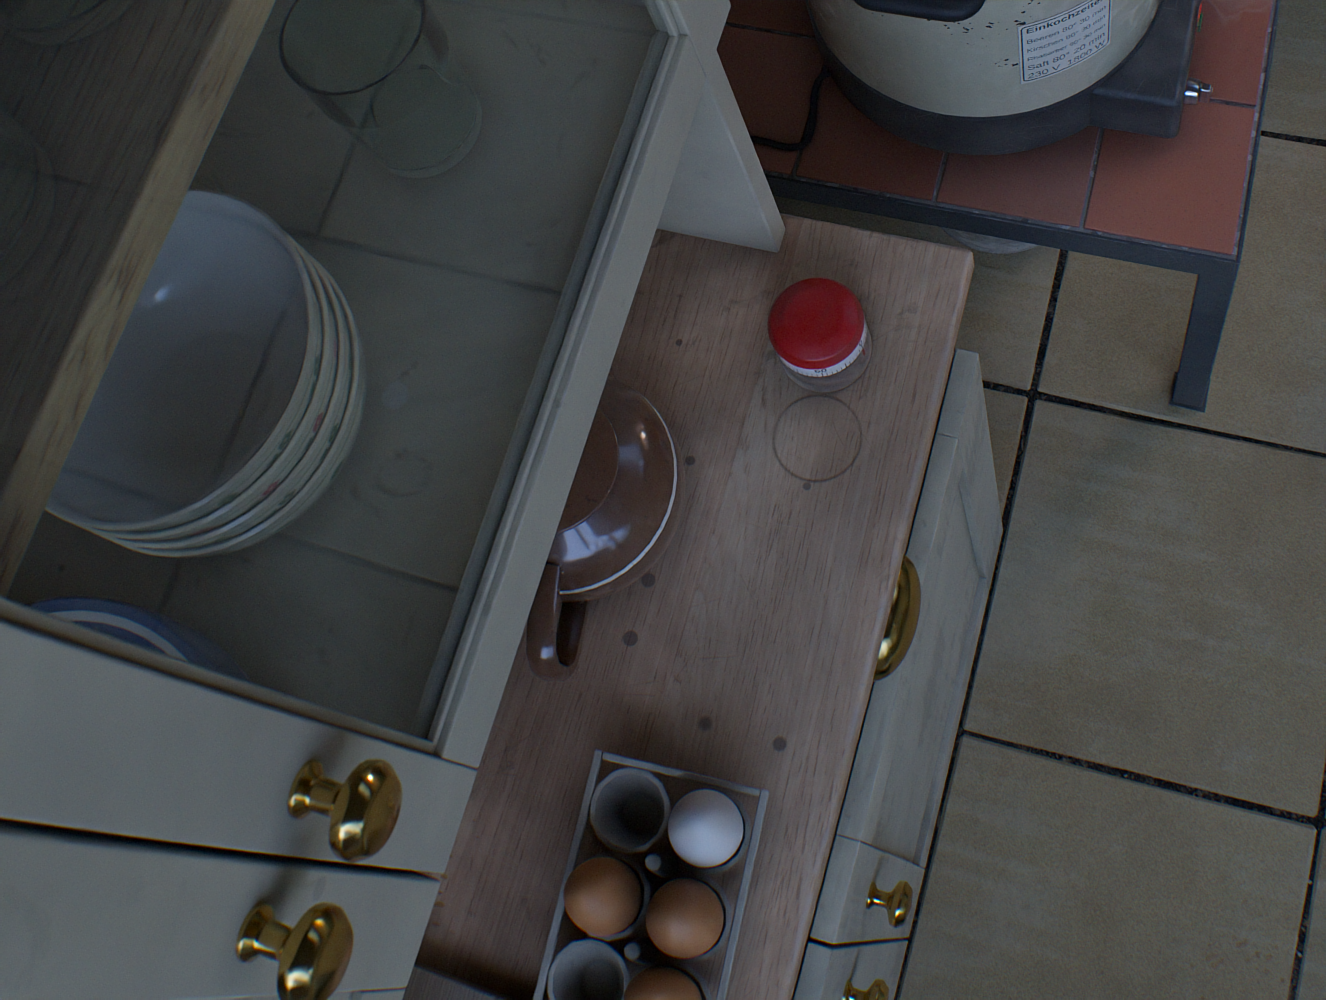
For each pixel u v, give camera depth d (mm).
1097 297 1904
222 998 479
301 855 509
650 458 919
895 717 1097
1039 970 1559
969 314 1925
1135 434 1814
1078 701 1683
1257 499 1751
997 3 1272
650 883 890
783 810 897
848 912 1045
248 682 471
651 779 891
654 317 1066
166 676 420
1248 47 1531
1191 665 1678
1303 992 1501
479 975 881
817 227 1075
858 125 1572
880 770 1071
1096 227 1472
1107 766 1646
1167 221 1461
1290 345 1829
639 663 954
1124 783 1632
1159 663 1686
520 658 969
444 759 615
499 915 896
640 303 1073
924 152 1544
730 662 944
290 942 465
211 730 445
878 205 1547
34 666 365
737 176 969
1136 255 1477
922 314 1030
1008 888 1603
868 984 1248
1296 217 1903
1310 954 1517
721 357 1042
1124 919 1567
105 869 403
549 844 911
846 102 1588
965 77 1382
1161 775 1629
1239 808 1600
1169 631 1700
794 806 897
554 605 881
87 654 385
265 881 488
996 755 1671
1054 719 1679
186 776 436
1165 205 1469
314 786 499
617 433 919
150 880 424
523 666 966
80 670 383
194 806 442
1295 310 1848
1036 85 1399
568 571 898
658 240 1093
